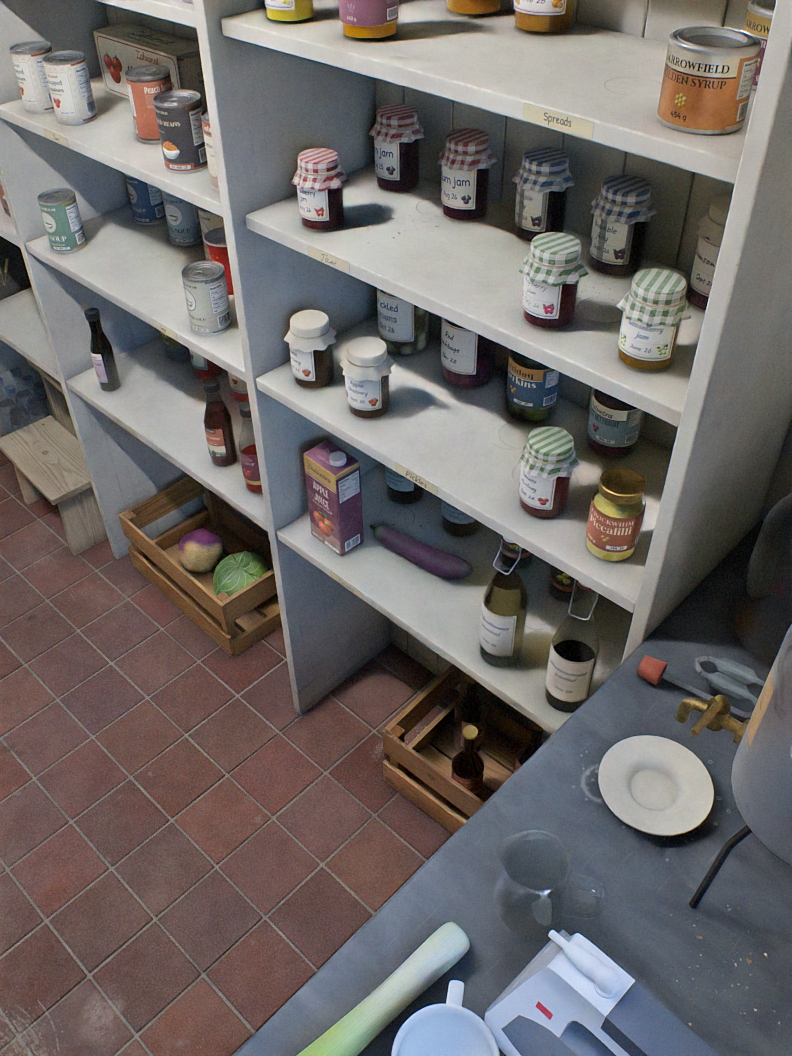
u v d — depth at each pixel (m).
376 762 2.085
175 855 1.922
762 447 1.168
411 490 1.794
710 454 1.020
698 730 0.833
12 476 2.858
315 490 1.662
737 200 0.793
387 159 1.372
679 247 1.208
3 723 2.172
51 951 1.773
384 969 0.876
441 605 1.628
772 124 0.739
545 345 1.081
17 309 2.428
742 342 0.926
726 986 0.858
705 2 1.020
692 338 1.089
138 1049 1.641
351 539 1.711
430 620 1.602
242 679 2.263
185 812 1.996
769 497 1.316
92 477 2.375
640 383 1.020
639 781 1.018
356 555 1.724
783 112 0.742
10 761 2.094
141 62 1.674
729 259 0.826
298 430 1.686
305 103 1.345
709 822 0.985
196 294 1.586
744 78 0.816
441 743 2.109
